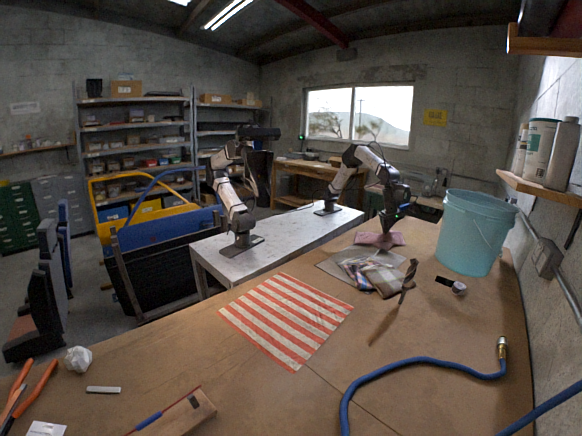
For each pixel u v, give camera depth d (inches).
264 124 180.45
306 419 11.66
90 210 96.37
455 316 19.86
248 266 29.53
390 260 31.63
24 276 61.65
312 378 14.82
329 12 87.06
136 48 102.31
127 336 16.54
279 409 12.35
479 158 78.08
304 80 139.29
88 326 49.20
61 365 11.89
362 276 26.77
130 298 48.88
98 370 12.64
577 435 4.66
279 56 149.39
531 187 14.16
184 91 134.37
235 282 26.46
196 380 13.90
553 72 22.26
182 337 17.70
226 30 118.59
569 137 11.48
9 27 51.49
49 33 66.40
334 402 12.81
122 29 91.98
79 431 8.11
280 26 112.73
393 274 26.82
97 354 13.95
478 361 14.13
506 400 10.21
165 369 14.30
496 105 66.72
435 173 95.42
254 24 112.11
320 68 127.64
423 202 83.70
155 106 124.50
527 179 18.90
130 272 51.18
